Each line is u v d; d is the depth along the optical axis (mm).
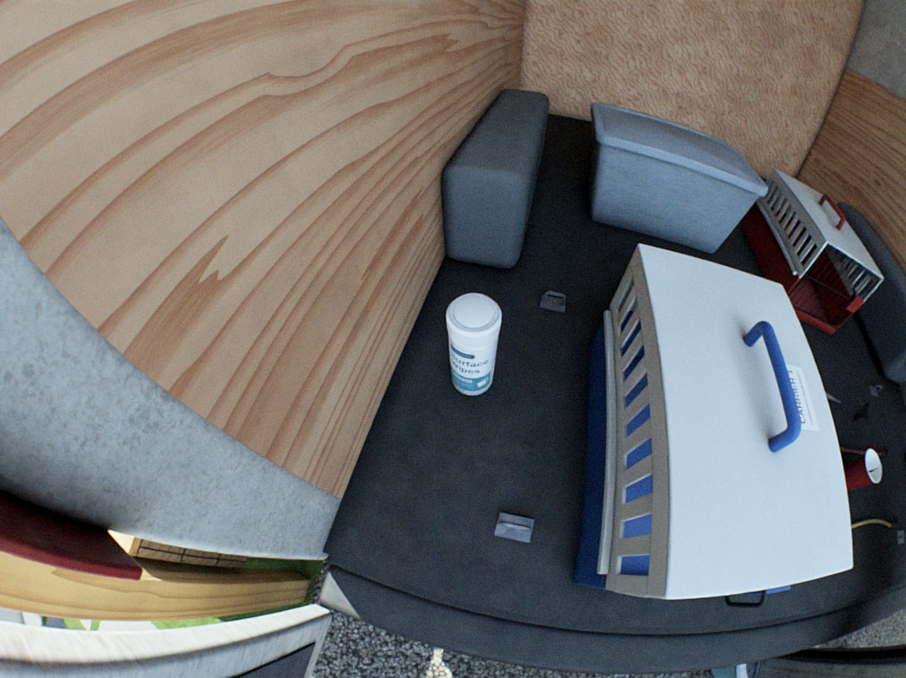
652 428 334
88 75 66
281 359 311
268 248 259
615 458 421
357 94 310
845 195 872
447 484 547
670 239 921
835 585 317
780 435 257
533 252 884
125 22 68
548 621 443
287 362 322
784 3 581
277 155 235
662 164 728
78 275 104
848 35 461
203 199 179
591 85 1407
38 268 81
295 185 269
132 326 146
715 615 368
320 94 255
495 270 843
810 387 309
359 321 468
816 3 461
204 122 155
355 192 374
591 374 643
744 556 212
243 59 160
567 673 712
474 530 501
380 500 530
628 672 398
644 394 375
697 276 426
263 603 632
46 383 93
